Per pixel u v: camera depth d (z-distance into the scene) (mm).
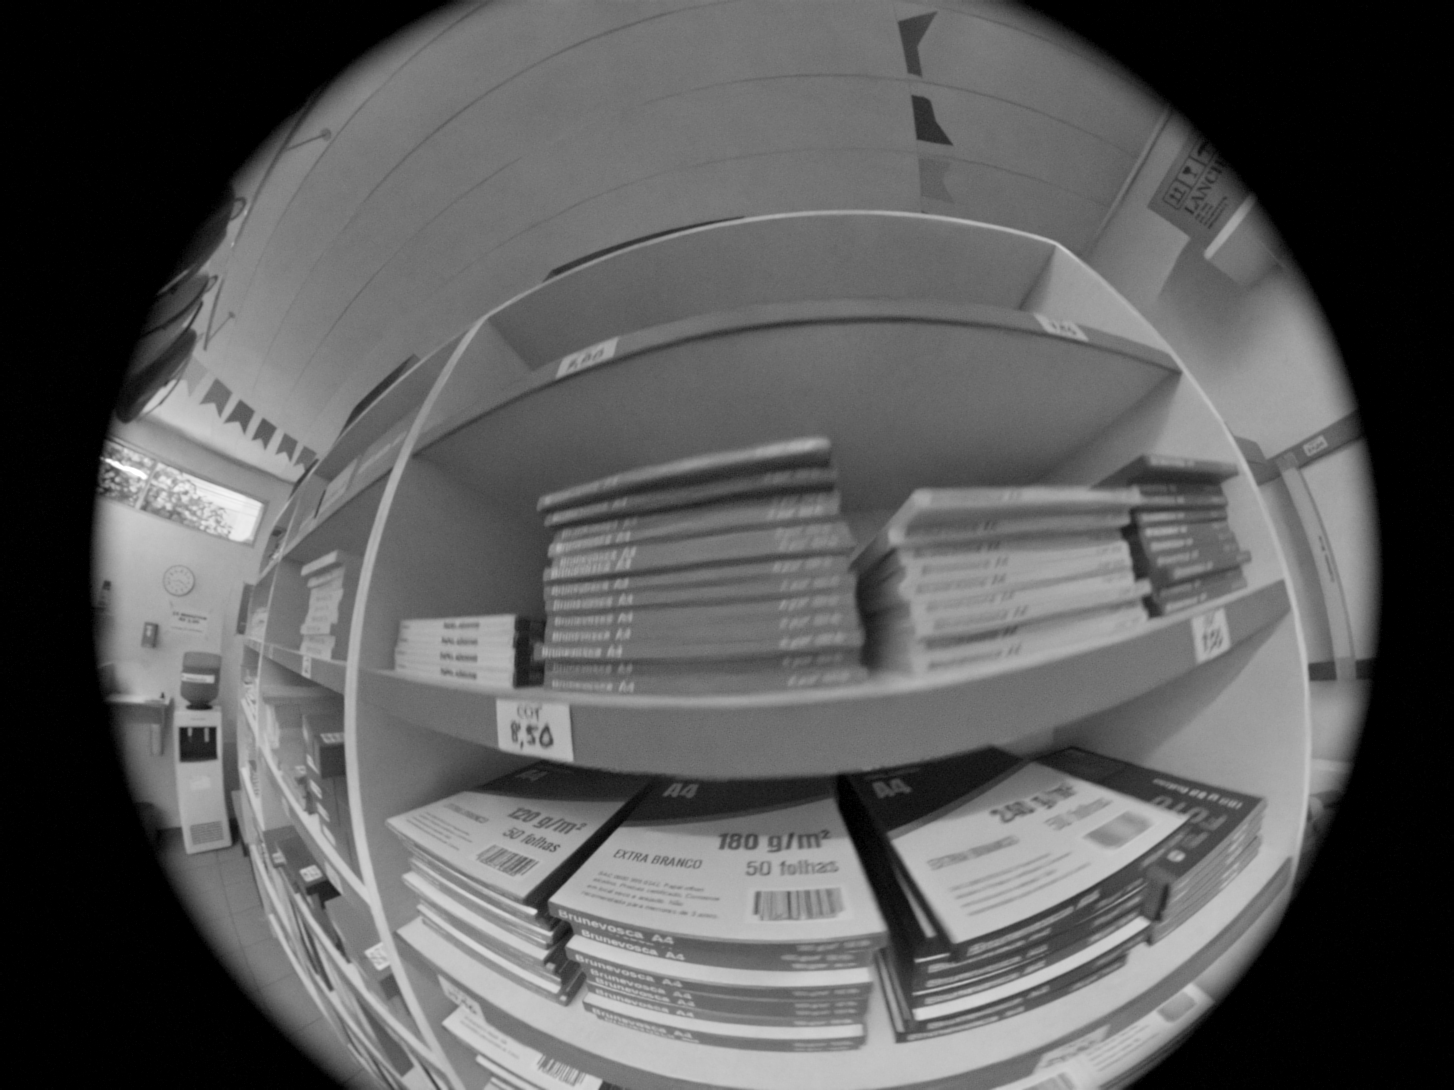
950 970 81
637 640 168
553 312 337
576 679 168
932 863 133
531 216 489
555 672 174
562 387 221
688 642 154
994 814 159
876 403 267
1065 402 218
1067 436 272
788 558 164
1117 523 121
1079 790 139
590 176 427
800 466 166
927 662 138
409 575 239
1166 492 118
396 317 599
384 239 336
